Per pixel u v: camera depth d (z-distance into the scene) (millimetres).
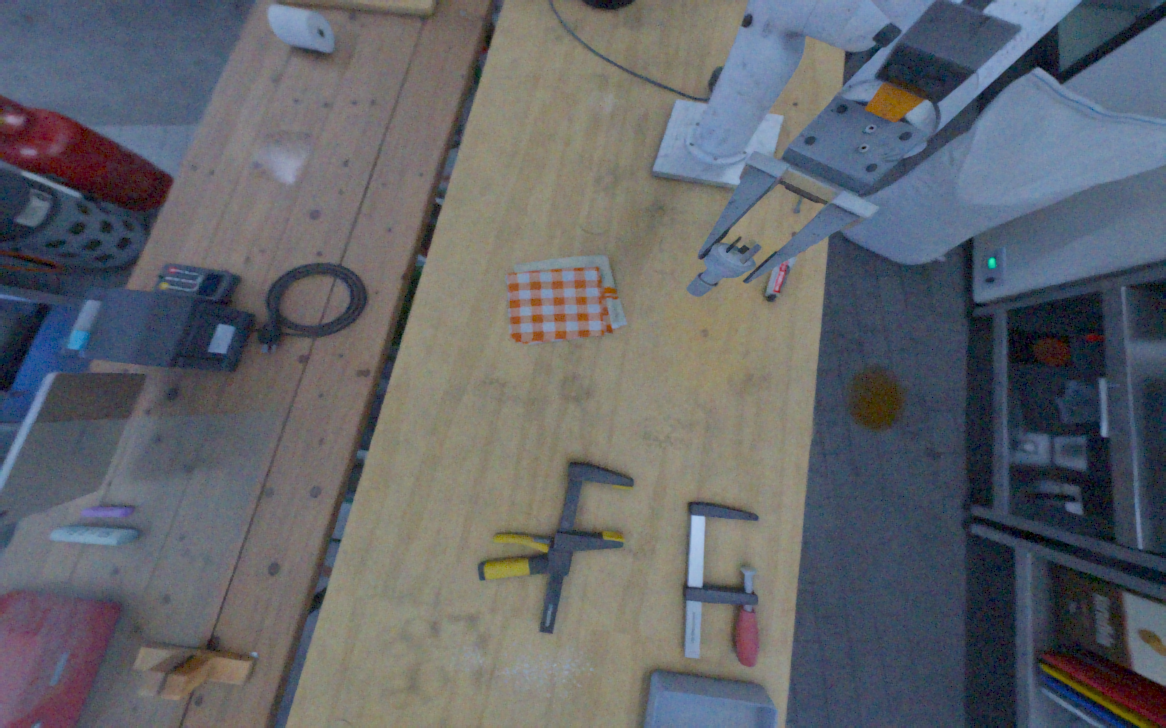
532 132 692
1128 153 910
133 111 1640
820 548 1288
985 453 1343
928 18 172
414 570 554
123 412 592
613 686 524
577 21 738
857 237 1457
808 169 261
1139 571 1087
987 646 1229
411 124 731
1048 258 1189
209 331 580
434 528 565
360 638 538
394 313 664
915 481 1327
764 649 531
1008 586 1262
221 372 642
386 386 1405
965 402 1377
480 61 1669
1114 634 947
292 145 724
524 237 653
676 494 571
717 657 530
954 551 1283
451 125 733
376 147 722
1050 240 1194
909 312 1443
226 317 603
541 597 546
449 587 549
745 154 655
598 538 539
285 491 604
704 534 560
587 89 708
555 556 533
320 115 736
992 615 1246
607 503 569
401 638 537
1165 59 1012
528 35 733
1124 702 874
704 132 617
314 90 747
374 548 560
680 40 728
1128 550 908
